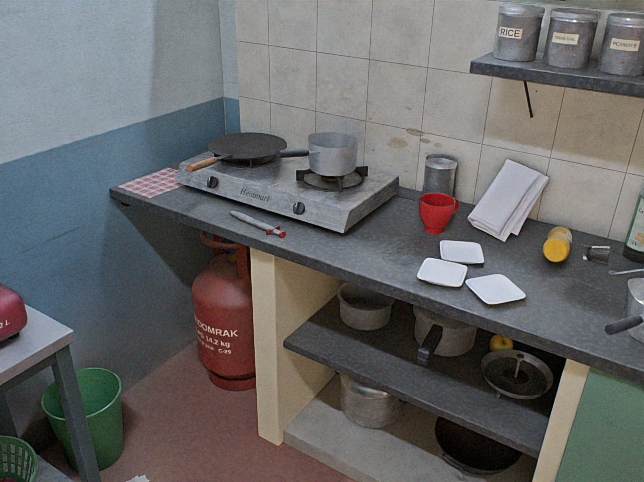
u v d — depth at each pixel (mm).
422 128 1832
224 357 2131
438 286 1410
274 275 1681
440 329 1678
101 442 1838
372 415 1973
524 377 1639
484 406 1587
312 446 1942
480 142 1746
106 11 1715
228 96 2229
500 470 1774
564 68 1377
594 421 1270
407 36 1741
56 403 1895
